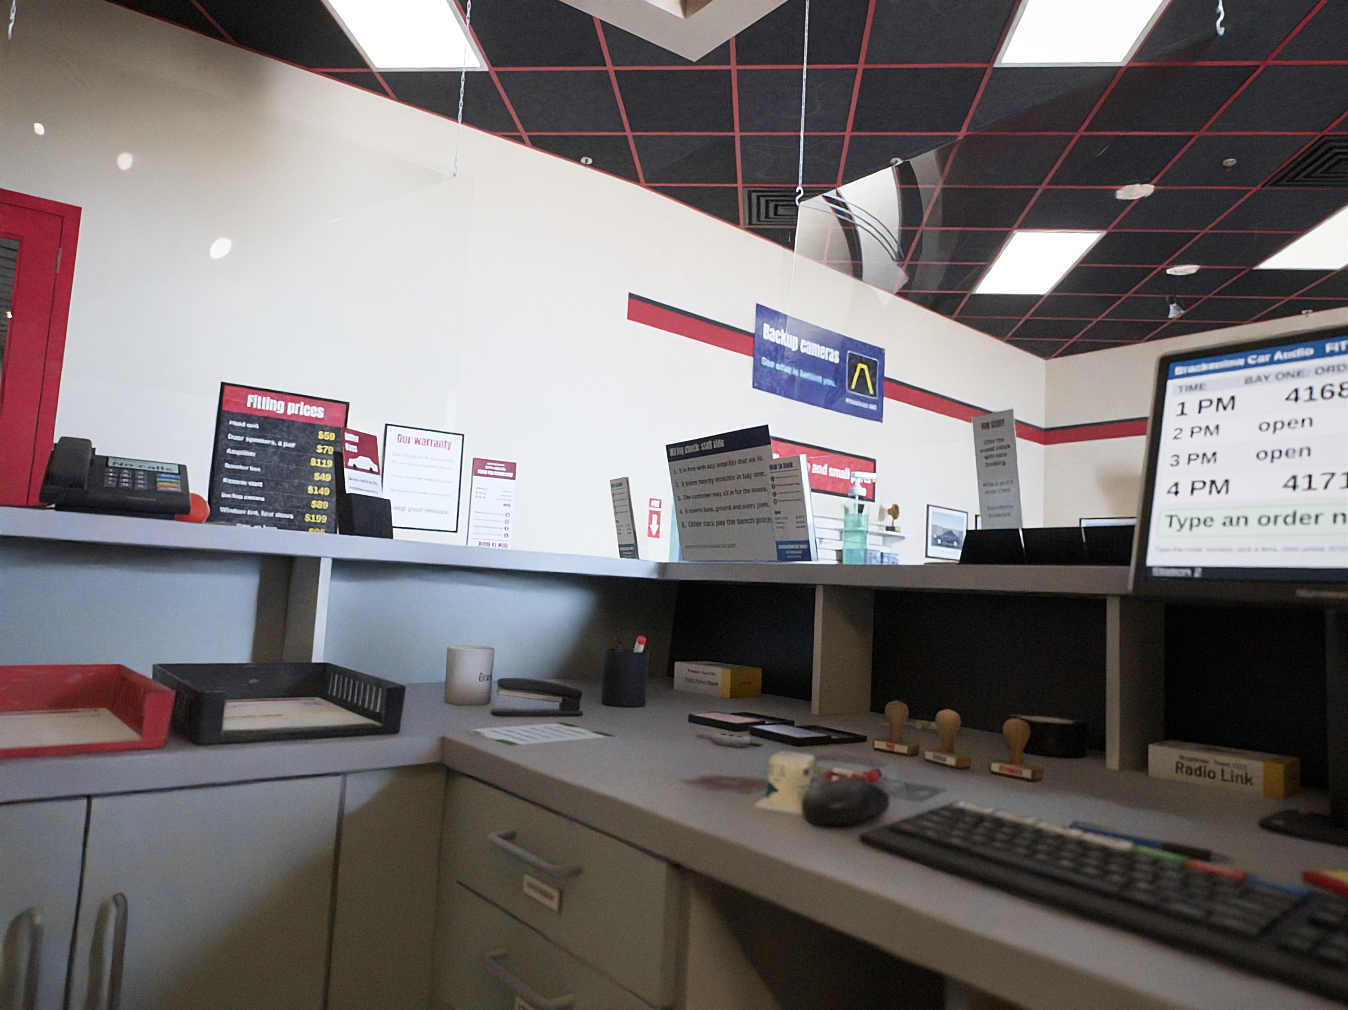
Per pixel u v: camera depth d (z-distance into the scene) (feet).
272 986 3.403
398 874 3.809
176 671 4.292
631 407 17.749
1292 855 2.628
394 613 5.753
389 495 14.937
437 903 3.915
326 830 3.557
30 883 2.932
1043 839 2.366
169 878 3.193
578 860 3.016
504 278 16.337
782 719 4.820
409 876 3.840
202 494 13.420
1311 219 18.018
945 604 5.361
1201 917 1.867
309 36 13.676
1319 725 3.823
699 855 2.558
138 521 4.302
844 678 5.452
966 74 13.748
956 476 25.329
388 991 3.760
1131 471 26.528
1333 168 15.813
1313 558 2.882
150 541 4.331
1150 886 2.034
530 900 3.220
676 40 8.088
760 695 6.087
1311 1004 1.597
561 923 3.055
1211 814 3.128
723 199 18.533
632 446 17.727
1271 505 3.033
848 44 13.164
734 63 13.768
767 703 5.716
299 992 3.466
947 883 2.184
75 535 4.134
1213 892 1.998
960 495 25.425
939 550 24.544
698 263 19.100
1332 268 20.300
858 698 5.532
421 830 3.883
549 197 16.938
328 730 3.665
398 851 3.813
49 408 12.392
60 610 4.593
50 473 4.246
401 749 3.772
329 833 3.564
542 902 3.144
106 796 3.093
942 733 3.816
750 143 16.187
